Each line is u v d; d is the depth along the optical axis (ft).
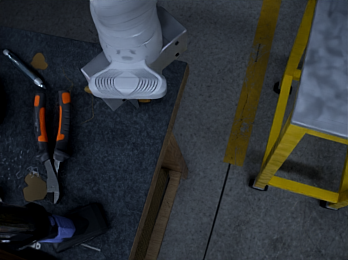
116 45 1.448
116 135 2.248
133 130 2.245
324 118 2.145
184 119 5.188
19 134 2.317
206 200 4.897
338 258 4.540
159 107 2.262
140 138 2.229
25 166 2.262
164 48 1.703
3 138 2.323
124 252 2.080
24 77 2.411
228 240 4.746
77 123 2.293
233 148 5.021
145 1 1.168
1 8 5.987
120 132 2.250
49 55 2.430
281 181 4.184
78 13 5.784
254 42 5.354
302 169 4.860
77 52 2.411
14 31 2.509
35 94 2.275
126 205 2.143
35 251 2.130
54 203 2.166
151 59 1.600
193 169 5.012
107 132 2.259
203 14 5.548
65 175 2.220
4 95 2.396
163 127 2.230
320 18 2.298
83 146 2.253
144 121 2.251
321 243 4.609
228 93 5.212
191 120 5.174
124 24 1.283
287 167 4.888
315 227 4.666
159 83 1.534
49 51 2.437
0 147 2.310
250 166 4.943
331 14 2.298
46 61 2.421
